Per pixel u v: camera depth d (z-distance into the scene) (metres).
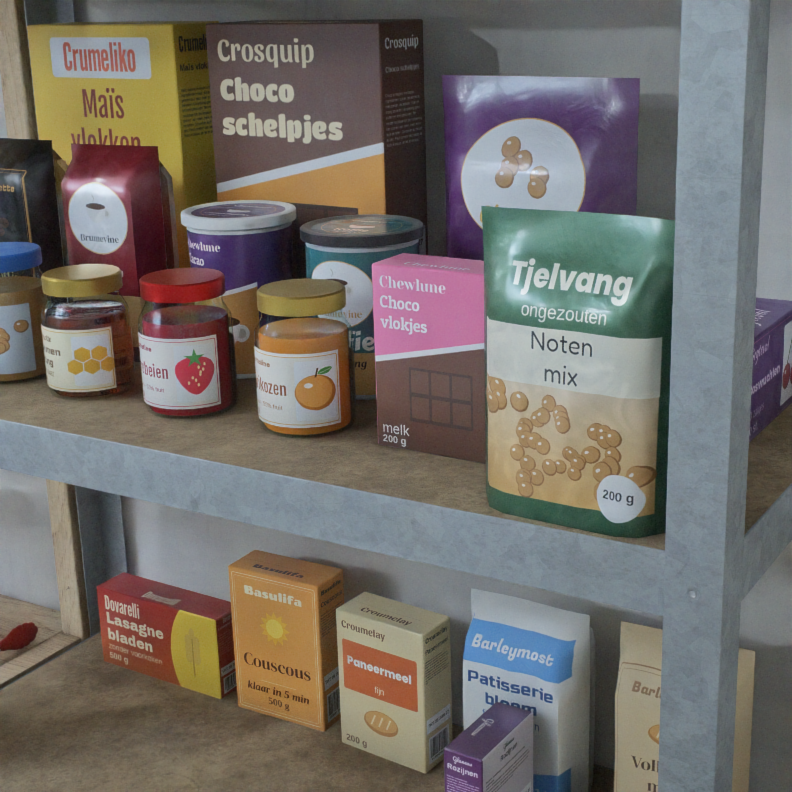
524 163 1.118
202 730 1.428
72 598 1.628
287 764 1.362
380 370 0.985
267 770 1.353
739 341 0.756
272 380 1.011
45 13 1.452
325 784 1.326
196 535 1.573
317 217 1.229
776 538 0.887
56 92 1.361
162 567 1.617
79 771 1.361
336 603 1.403
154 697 1.496
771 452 0.965
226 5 1.354
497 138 1.136
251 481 0.965
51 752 1.396
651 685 1.173
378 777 1.335
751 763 1.273
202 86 1.304
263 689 1.444
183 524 1.580
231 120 1.256
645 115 1.160
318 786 1.323
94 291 1.105
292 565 1.418
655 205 1.176
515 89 1.133
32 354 1.180
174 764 1.368
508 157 1.126
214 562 1.570
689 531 0.793
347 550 1.461
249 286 1.152
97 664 1.572
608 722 1.345
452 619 1.412
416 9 1.246
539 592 1.346
